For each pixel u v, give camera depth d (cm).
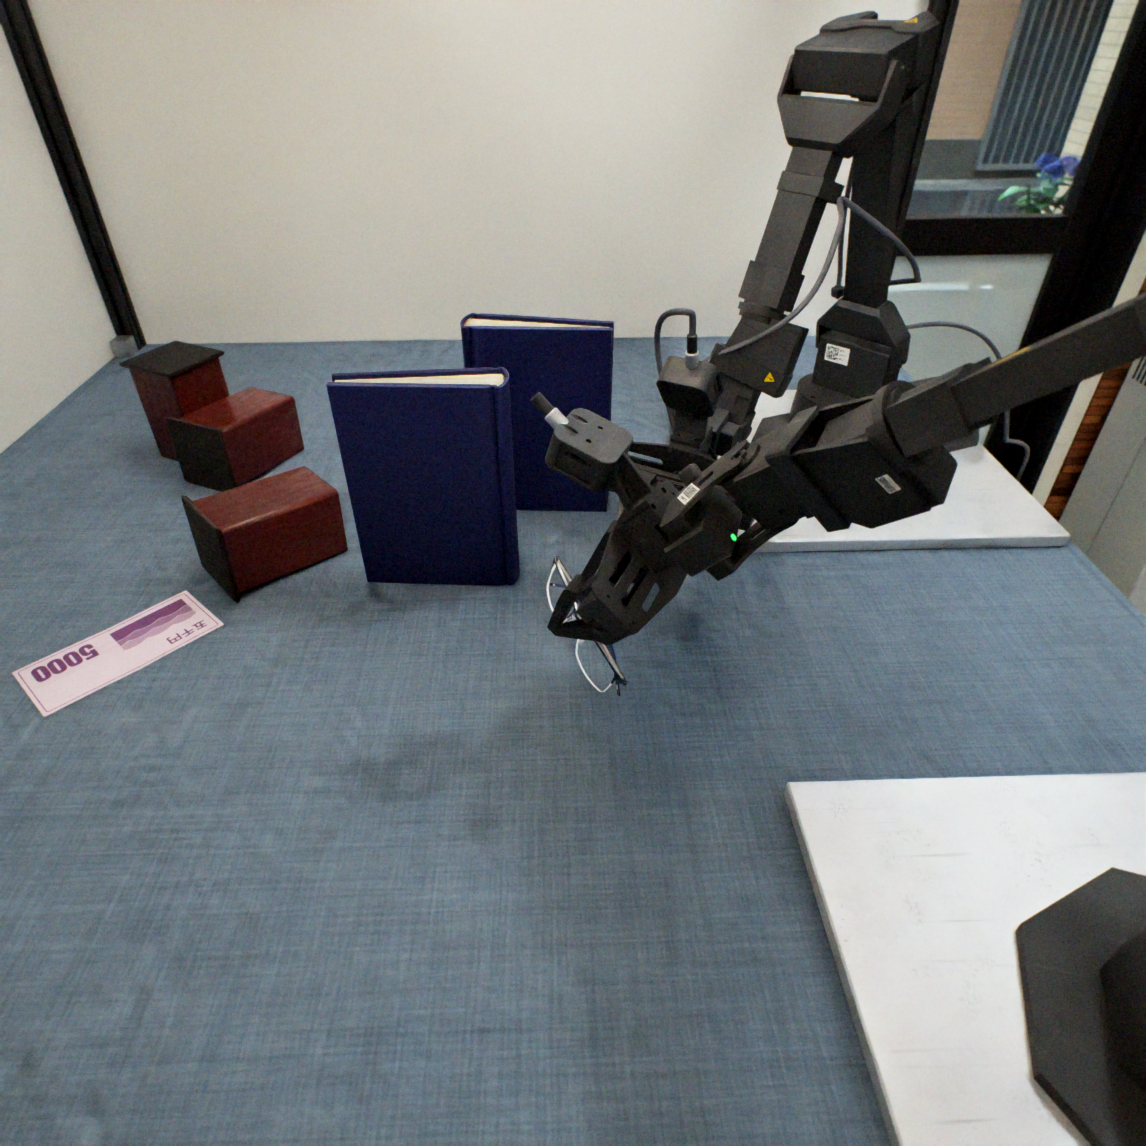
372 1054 42.3
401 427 65.5
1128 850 50.6
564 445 49.8
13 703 63.4
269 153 112.2
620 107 110.1
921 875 49.2
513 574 75.1
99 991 45.0
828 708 62.8
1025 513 83.5
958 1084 39.8
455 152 112.9
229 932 47.9
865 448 39.1
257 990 45.1
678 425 68.0
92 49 104.0
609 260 123.0
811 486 42.6
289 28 103.3
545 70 107.1
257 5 101.6
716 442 70.0
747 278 70.6
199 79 106.4
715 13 103.8
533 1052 42.4
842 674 65.9
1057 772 57.6
